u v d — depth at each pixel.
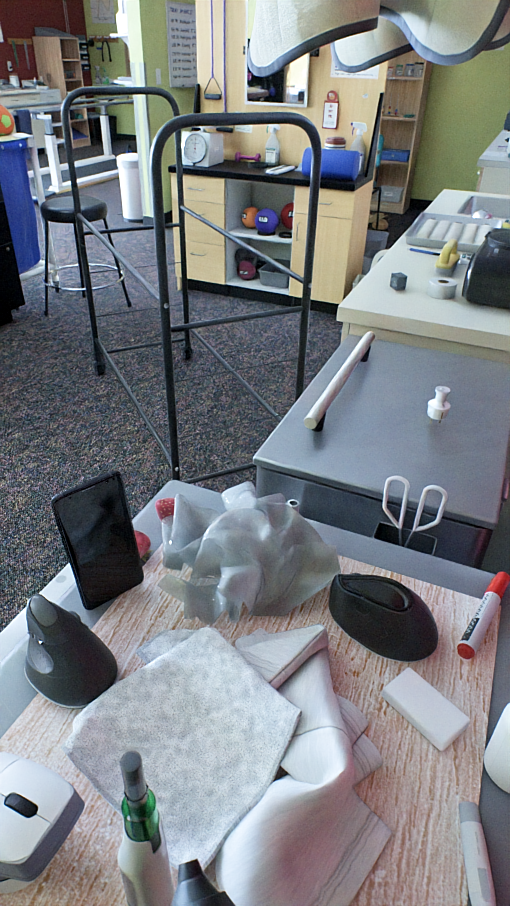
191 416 2.722
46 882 0.429
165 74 5.107
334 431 1.124
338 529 0.756
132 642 0.603
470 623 0.614
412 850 0.451
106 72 10.190
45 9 9.090
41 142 8.946
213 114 1.487
